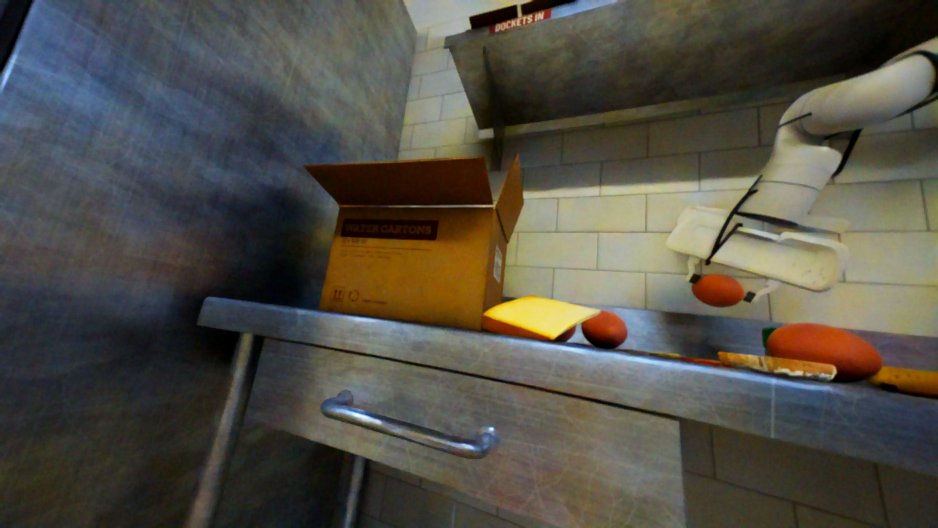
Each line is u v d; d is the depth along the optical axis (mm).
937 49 457
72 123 397
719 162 744
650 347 685
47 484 398
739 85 738
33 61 372
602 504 273
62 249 392
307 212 722
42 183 378
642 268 745
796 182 494
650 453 269
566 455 289
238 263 580
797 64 682
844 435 226
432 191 492
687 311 697
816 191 494
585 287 779
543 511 286
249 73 589
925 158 635
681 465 261
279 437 688
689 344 664
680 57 684
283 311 431
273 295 650
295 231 693
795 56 666
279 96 647
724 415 247
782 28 617
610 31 644
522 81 783
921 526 542
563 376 290
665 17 611
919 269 603
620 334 444
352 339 381
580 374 285
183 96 496
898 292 604
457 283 485
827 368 277
